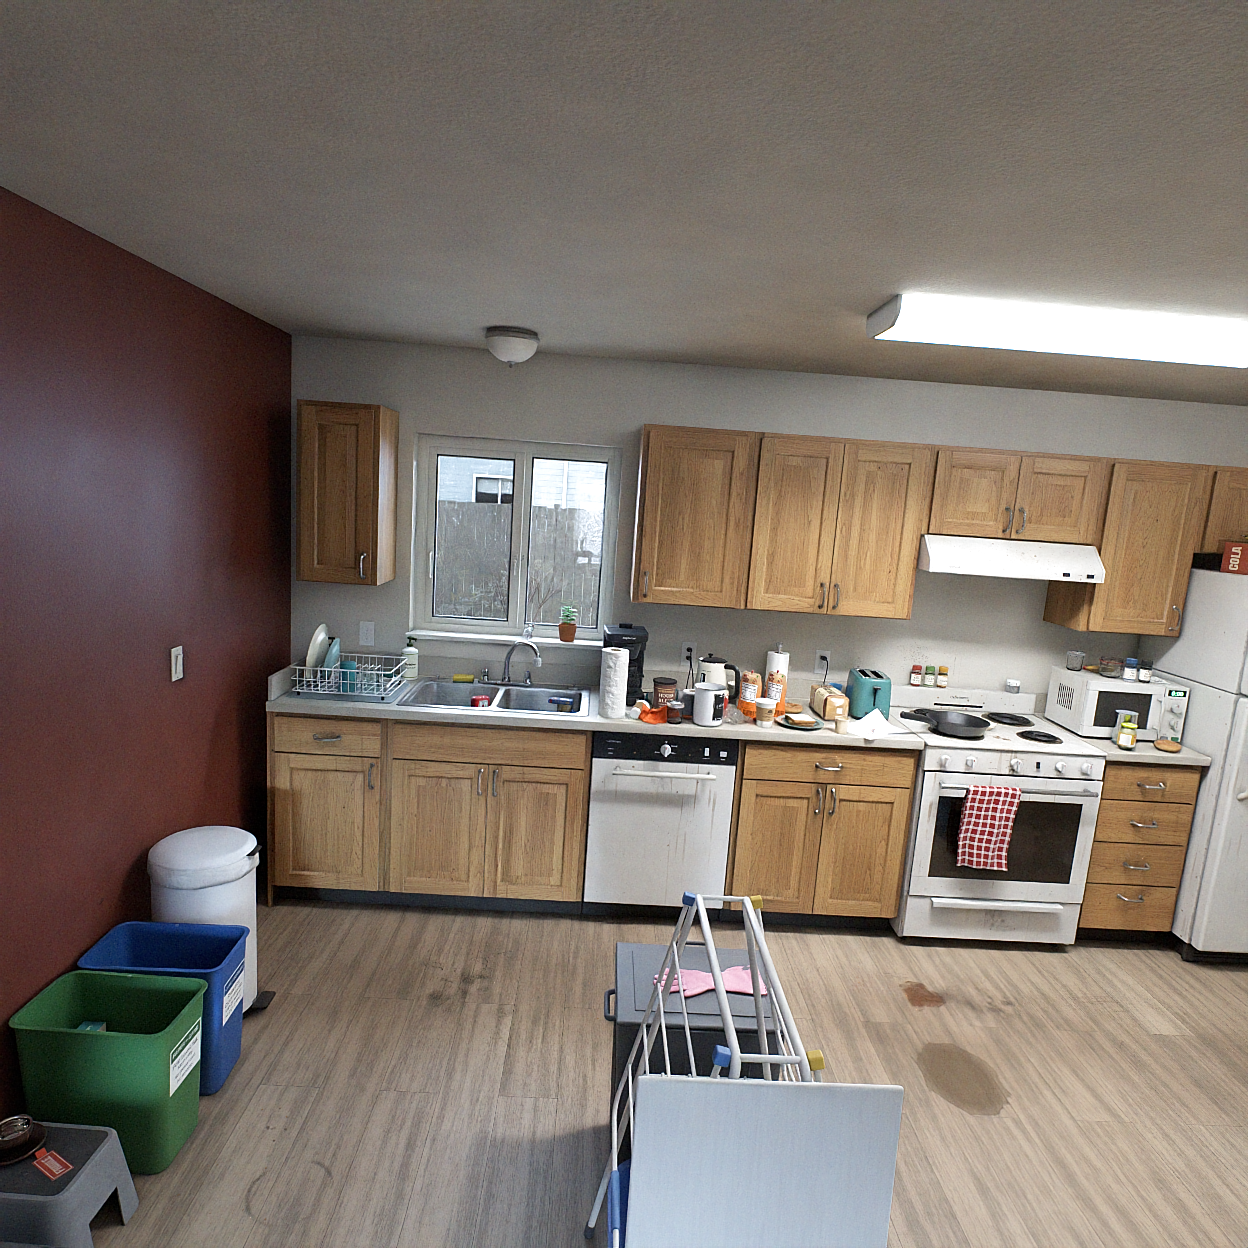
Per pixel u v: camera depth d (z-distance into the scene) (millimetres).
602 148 1464
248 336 3216
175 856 2572
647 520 3480
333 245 2193
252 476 3336
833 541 3511
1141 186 1463
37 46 1228
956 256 1929
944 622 3923
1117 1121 2537
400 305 2887
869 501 3488
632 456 3764
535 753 3351
